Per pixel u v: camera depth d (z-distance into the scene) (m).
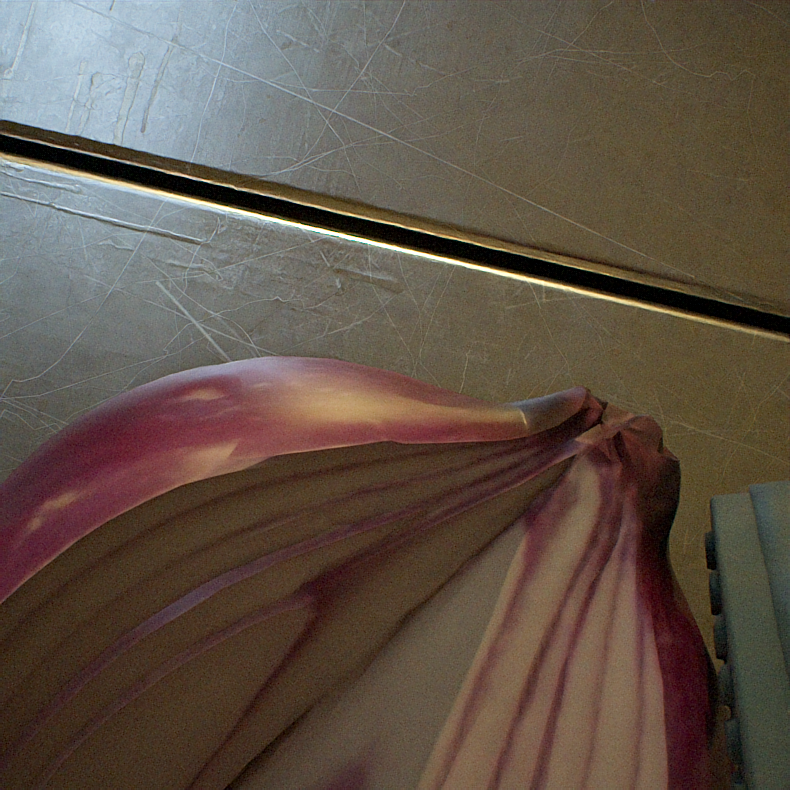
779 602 0.126
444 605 0.147
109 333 0.314
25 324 0.316
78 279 0.316
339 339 0.311
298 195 0.316
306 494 0.138
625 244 0.310
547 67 0.316
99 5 0.324
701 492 0.302
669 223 0.310
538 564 0.144
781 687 0.115
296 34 0.320
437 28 0.318
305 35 0.320
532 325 0.309
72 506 0.134
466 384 0.308
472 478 0.143
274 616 0.142
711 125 0.312
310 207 0.317
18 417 0.313
